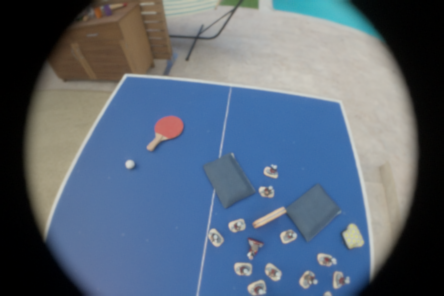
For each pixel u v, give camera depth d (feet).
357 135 6.273
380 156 5.845
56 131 5.961
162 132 2.976
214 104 3.400
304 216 2.300
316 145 3.005
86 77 6.865
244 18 10.717
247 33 9.652
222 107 3.368
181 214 2.382
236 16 10.835
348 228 2.270
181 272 2.033
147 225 2.291
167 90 3.558
